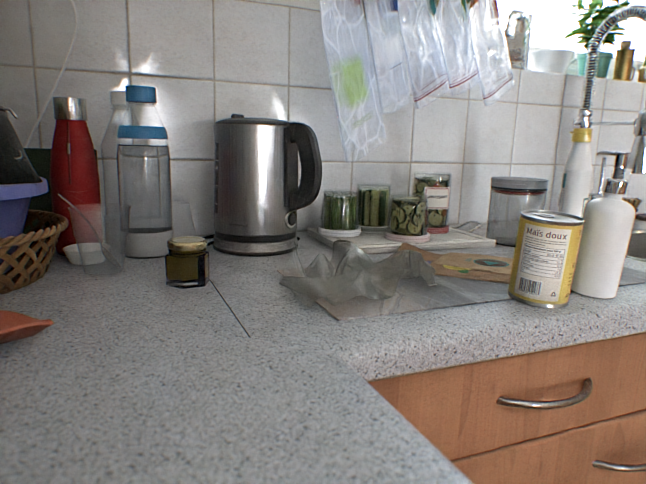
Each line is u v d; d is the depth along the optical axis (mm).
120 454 311
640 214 1467
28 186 630
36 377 406
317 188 832
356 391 399
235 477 293
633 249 1223
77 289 641
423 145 1180
